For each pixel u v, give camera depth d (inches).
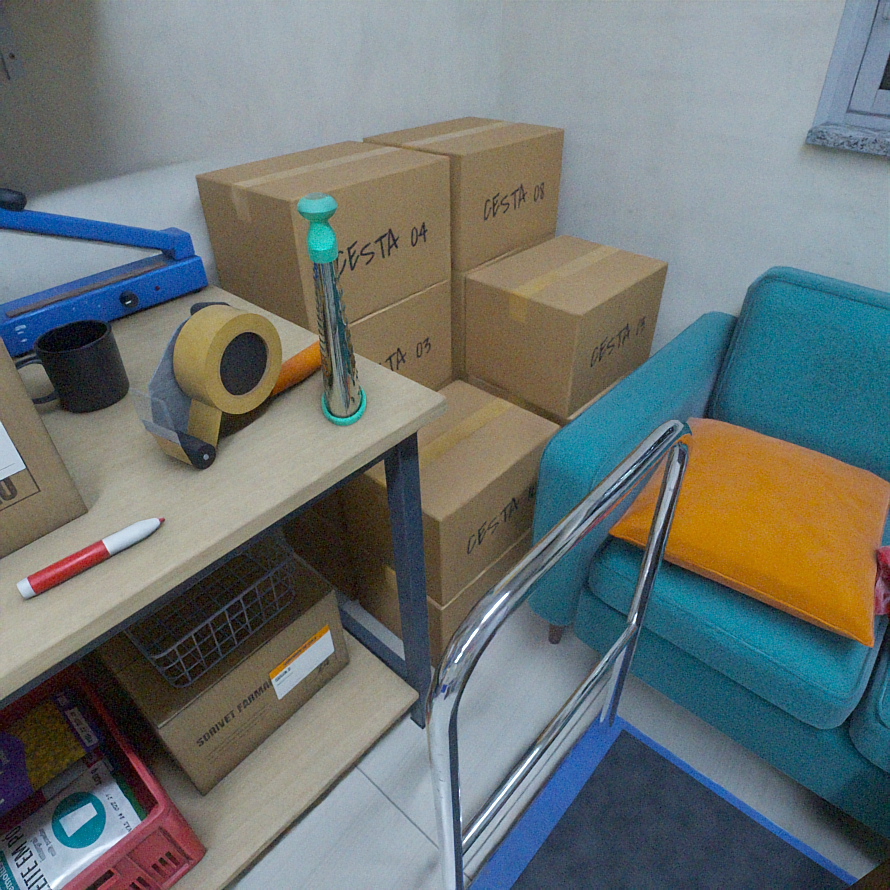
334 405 26.91
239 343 24.70
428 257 45.94
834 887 32.34
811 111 44.33
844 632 31.88
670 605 37.44
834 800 36.59
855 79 44.61
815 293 41.70
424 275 46.42
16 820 33.60
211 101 40.66
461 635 16.20
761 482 37.93
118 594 19.57
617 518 43.69
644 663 43.27
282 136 45.82
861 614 31.74
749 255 52.74
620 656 35.08
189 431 25.71
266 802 37.62
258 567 41.50
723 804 36.40
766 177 48.77
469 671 16.11
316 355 30.34
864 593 32.35
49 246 36.79
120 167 38.06
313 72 45.46
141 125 37.93
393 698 43.49
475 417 49.43
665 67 49.92
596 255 52.93
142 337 34.53
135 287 36.08
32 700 38.61
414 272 45.41
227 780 38.71
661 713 48.20
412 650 40.95
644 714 48.18
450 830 21.25
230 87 41.22
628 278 48.69
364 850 40.44
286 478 24.27
